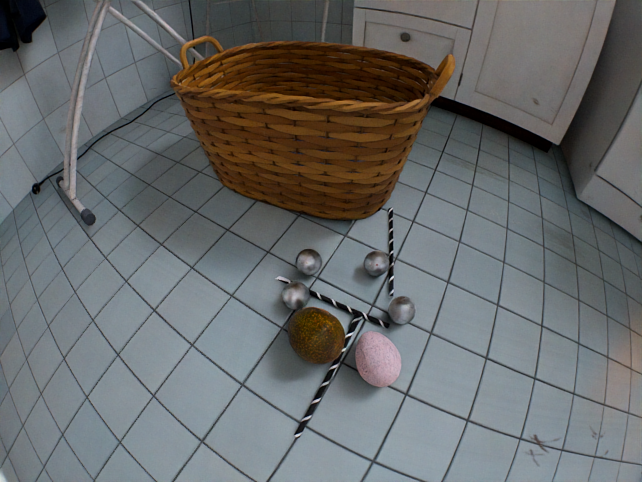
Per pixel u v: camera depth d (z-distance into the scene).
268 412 0.308
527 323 0.380
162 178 0.606
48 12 0.351
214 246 0.476
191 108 0.398
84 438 0.234
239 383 0.332
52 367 0.293
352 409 0.313
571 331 0.360
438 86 0.326
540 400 0.295
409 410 0.310
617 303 0.383
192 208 0.538
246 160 0.451
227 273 0.441
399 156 0.401
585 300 0.397
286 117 0.340
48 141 0.622
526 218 0.538
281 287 0.427
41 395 0.254
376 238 0.493
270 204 0.539
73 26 0.479
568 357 0.331
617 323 0.353
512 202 0.571
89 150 0.741
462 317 0.394
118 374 0.315
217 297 0.412
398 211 0.538
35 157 0.592
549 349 0.346
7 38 0.243
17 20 0.241
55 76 0.528
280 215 0.526
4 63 0.306
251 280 0.434
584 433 0.238
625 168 0.420
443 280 0.440
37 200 0.578
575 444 0.231
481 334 0.374
